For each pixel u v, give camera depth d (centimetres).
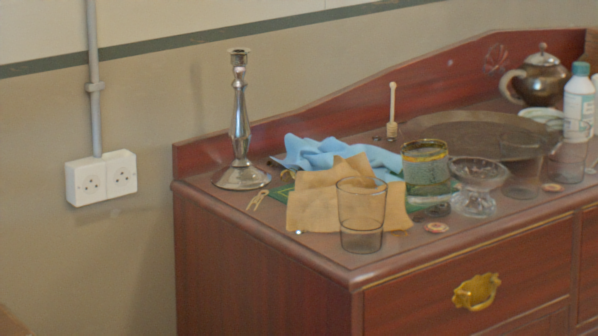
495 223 174.3
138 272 198.0
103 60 186.9
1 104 177.2
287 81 211.2
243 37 203.4
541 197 183.5
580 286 188.4
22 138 180.4
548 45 247.9
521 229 176.9
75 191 183.4
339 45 217.5
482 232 171.7
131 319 198.7
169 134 197.2
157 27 192.3
